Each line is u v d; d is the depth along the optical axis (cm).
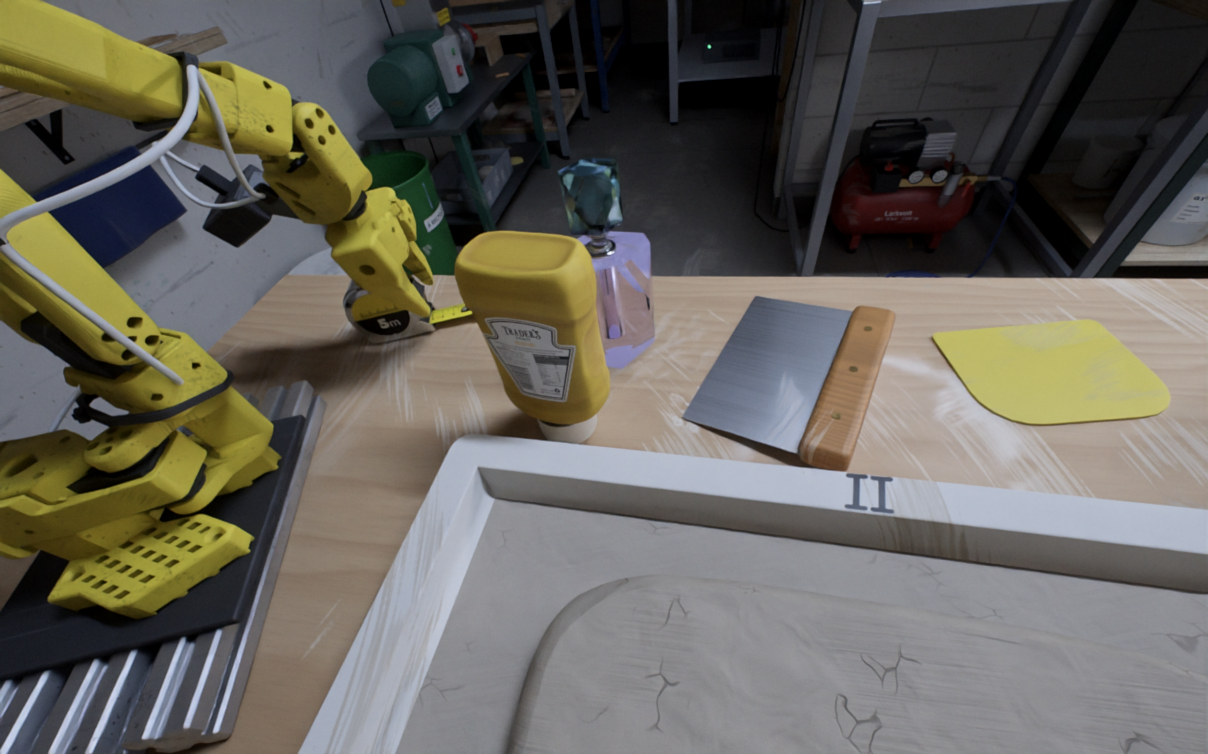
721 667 19.0
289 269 155.6
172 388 22.0
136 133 112.5
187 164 31.2
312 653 25.4
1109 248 127.2
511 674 21.5
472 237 223.0
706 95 318.0
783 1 154.0
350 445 34.9
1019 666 18.0
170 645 23.4
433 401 37.0
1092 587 21.3
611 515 26.2
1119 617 20.5
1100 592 21.2
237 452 26.6
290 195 30.6
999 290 38.5
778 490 23.7
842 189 171.6
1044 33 148.7
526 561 25.0
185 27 121.9
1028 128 168.4
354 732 18.7
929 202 163.1
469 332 42.2
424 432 34.9
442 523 24.4
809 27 154.0
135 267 113.6
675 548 24.6
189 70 19.5
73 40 17.0
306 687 24.3
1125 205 120.8
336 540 29.7
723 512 25.0
